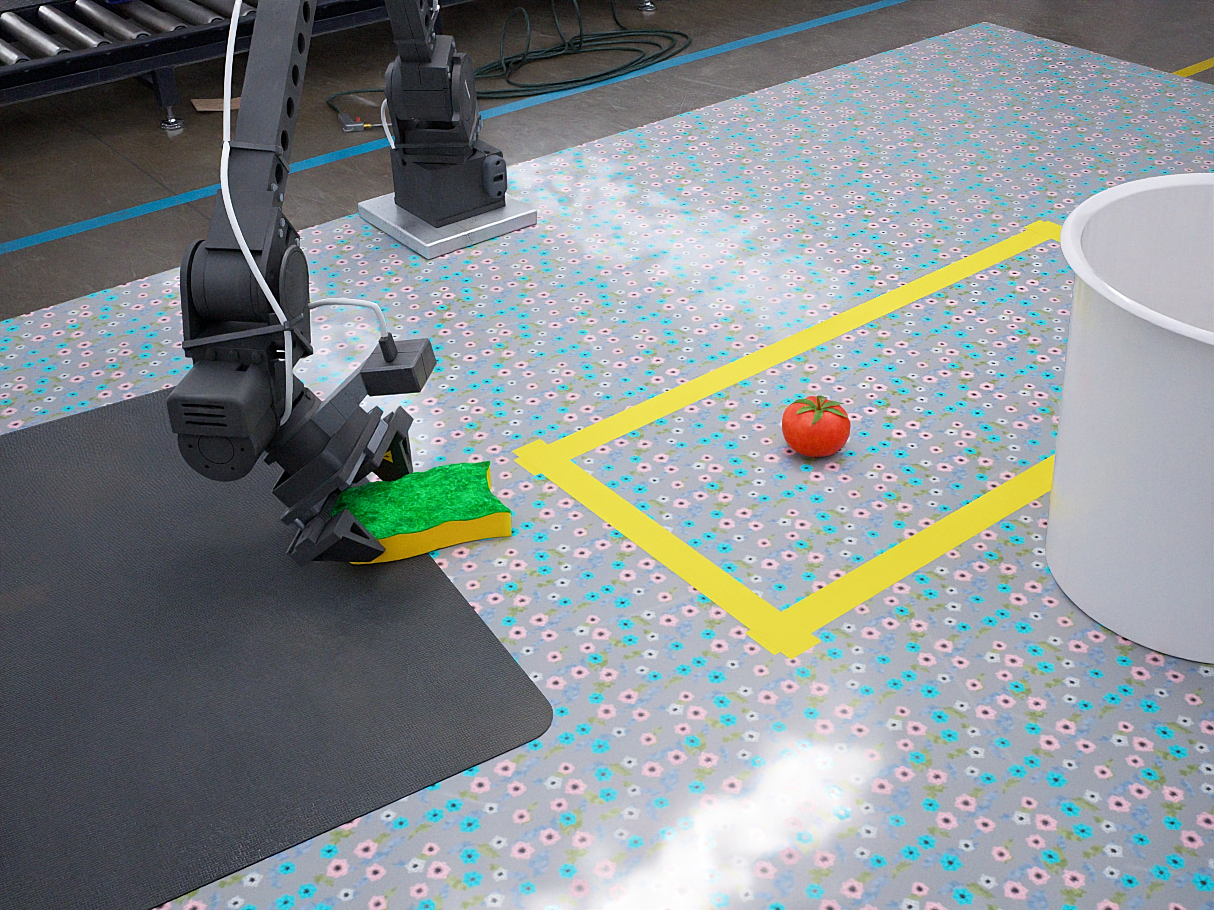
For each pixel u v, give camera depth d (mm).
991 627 982
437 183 1491
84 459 1172
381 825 838
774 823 836
